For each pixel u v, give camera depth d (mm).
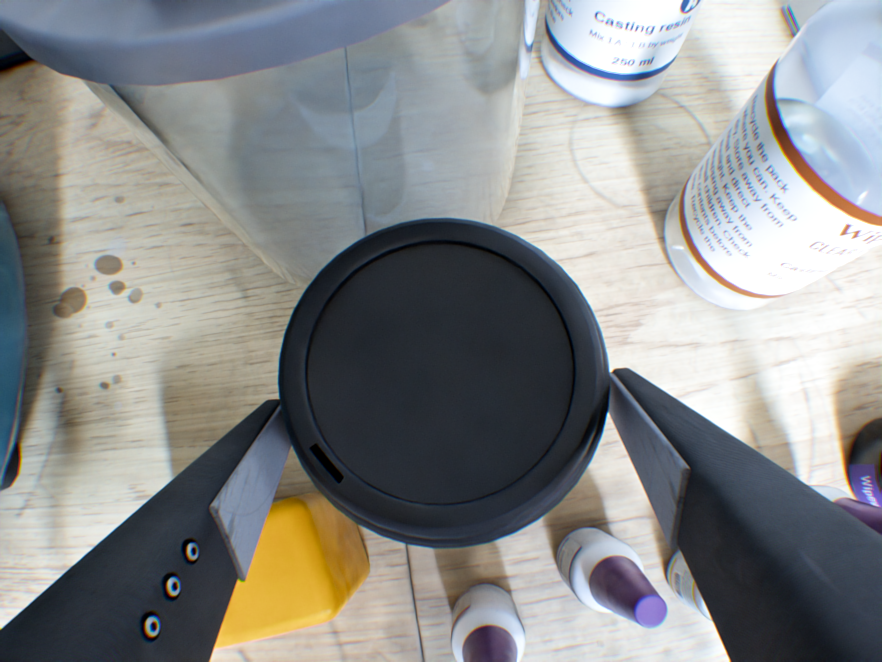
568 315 91
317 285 94
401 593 181
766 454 184
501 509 83
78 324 211
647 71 193
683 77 223
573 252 206
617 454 188
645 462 85
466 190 215
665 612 112
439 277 96
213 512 72
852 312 194
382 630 178
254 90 233
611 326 199
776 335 194
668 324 198
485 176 216
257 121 229
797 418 186
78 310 213
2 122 243
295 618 127
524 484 84
